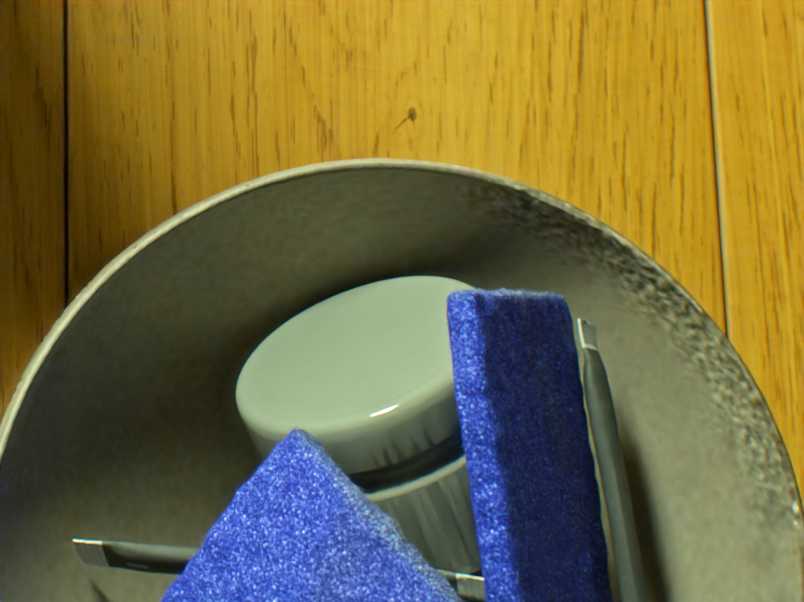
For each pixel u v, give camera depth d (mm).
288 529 535
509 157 660
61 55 663
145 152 657
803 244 656
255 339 612
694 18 670
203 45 665
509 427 530
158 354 600
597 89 665
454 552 555
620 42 668
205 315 603
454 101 663
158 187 655
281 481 541
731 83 666
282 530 536
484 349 524
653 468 600
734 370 577
